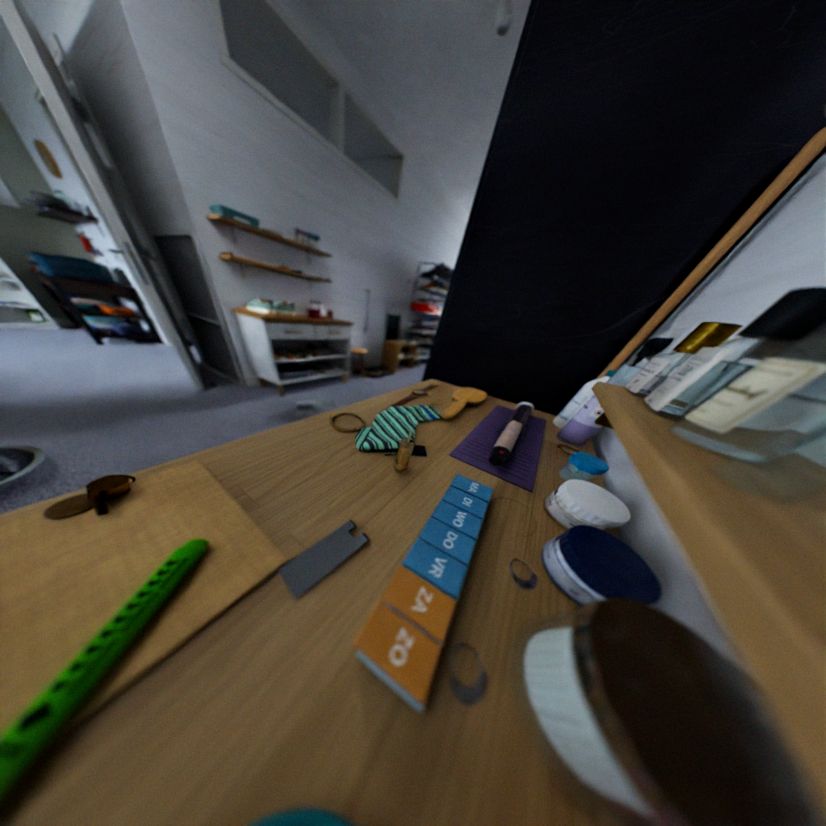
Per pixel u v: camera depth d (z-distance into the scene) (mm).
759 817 60
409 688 102
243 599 136
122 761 86
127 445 1013
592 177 472
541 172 506
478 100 1359
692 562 69
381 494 228
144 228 1460
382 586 153
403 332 3102
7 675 97
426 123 1584
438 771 94
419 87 1340
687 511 81
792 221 317
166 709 98
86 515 163
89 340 2245
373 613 125
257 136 1143
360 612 139
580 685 85
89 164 885
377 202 1822
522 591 164
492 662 127
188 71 910
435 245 2657
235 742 93
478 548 190
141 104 933
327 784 88
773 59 332
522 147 504
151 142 1014
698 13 345
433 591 139
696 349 210
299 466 248
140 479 198
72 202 1981
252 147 1149
